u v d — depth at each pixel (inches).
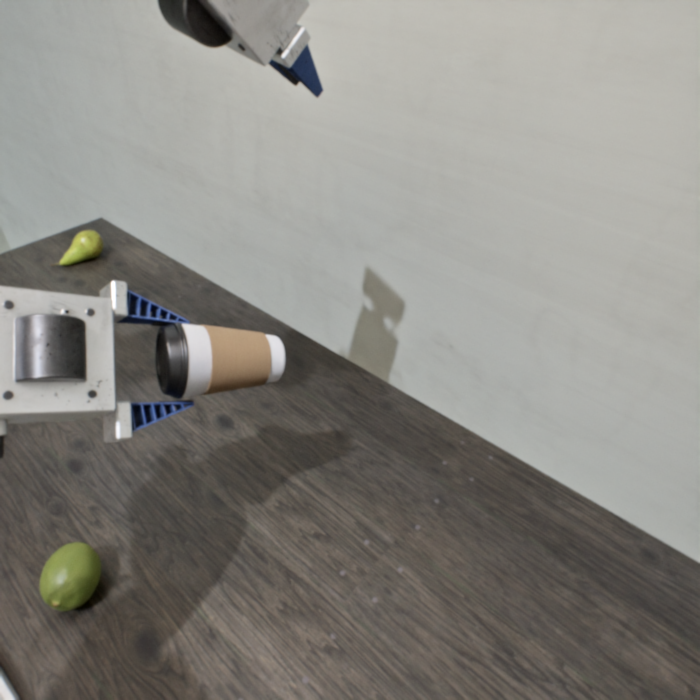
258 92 32.55
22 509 26.04
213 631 21.84
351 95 27.84
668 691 20.50
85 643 21.38
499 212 25.21
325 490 27.28
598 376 25.83
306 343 36.51
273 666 20.88
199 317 38.57
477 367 31.10
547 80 20.95
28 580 23.32
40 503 26.32
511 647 21.61
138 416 16.63
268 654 21.21
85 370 14.35
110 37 40.86
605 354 25.00
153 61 38.51
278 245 38.92
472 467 28.61
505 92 22.30
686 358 22.49
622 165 20.58
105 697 19.94
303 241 36.65
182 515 25.97
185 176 43.18
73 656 21.00
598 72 19.62
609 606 22.98
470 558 24.56
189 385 16.82
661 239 20.91
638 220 21.15
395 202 29.31
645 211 20.81
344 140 29.67
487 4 21.12
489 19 21.34
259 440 29.75
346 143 29.68
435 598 23.09
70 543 22.69
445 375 33.33
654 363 23.57
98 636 21.59
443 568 24.16
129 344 36.02
